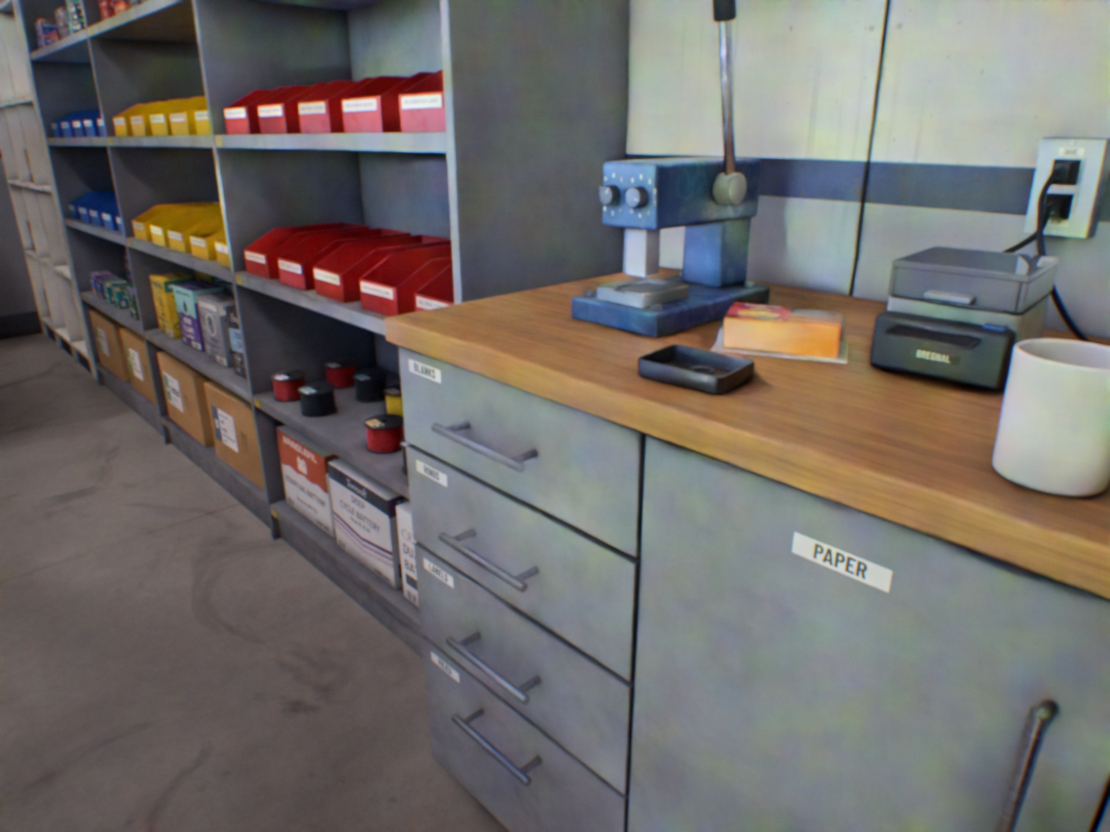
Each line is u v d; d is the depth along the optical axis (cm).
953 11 95.6
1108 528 47.4
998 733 54.3
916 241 106.3
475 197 119.0
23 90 345.4
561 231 133.9
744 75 119.3
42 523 230.0
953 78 97.6
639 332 93.1
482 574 102.2
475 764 118.3
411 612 167.9
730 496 67.4
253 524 229.7
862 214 112.0
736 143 123.4
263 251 193.3
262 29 182.1
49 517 233.6
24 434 298.8
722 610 71.5
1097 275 91.3
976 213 99.7
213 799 134.1
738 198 96.5
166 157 262.6
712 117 125.4
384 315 146.5
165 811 131.5
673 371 74.1
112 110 247.4
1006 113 94.1
